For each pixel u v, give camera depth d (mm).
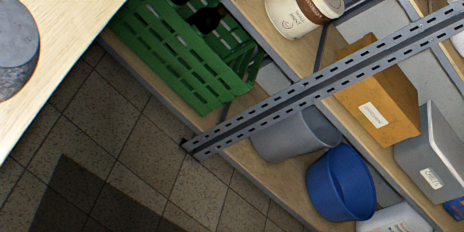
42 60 320
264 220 1731
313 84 1364
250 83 1426
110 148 1247
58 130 1110
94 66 1297
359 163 2069
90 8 382
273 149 1645
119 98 1344
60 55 337
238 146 1591
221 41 1725
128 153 1300
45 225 978
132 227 1210
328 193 1789
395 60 1323
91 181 1148
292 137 1600
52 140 1083
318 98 1397
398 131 1599
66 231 1023
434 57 1812
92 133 1209
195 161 1539
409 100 1643
